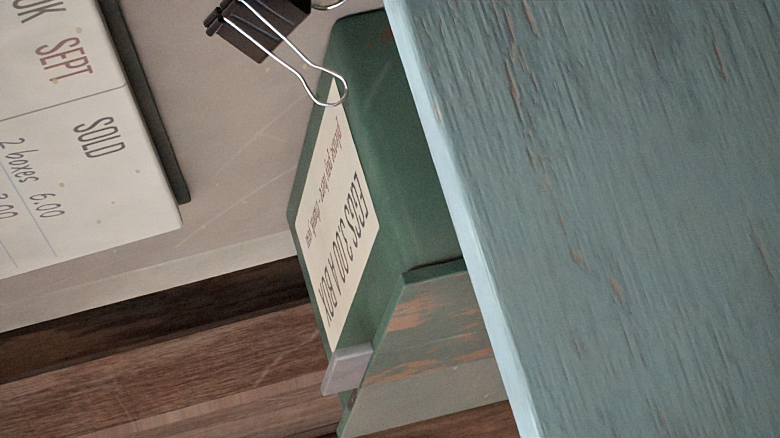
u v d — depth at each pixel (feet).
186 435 3.336
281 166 2.768
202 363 3.261
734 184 1.374
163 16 2.268
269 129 2.641
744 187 1.374
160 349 3.265
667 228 1.363
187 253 2.974
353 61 2.374
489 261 1.354
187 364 3.259
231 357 3.265
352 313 2.631
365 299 2.540
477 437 3.550
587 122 1.385
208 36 2.345
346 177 2.486
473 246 1.366
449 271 2.294
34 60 2.161
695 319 1.345
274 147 2.700
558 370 1.332
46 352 3.571
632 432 1.321
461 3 1.409
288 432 3.499
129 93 2.305
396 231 2.321
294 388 3.265
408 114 2.358
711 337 1.341
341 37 2.386
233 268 3.087
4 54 2.129
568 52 1.400
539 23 1.406
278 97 2.556
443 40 1.400
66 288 2.972
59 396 3.238
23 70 2.175
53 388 3.241
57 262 2.714
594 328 1.341
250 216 2.908
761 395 1.331
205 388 3.248
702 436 1.321
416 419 2.847
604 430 1.321
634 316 1.344
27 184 2.452
